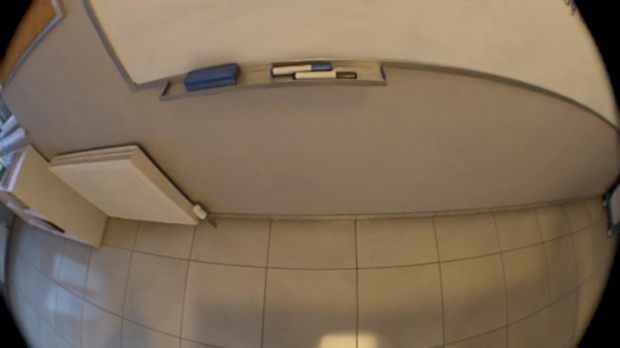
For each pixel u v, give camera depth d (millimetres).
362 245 1247
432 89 562
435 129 691
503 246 1123
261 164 901
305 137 764
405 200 1119
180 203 1067
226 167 926
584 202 1109
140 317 1085
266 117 692
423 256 1177
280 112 674
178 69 518
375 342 983
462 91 550
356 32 439
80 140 766
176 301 1144
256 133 753
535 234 1110
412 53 465
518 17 306
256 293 1161
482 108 587
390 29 423
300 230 1320
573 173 815
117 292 1160
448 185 985
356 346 985
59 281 1167
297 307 1112
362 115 669
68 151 833
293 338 1031
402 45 452
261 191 1085
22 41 257
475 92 543
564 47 296
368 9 390
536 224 1142
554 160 746
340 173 935
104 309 1094
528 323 832
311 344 1009
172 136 766
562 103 473
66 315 1025
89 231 1242
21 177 672
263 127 729
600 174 773
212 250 1293
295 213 1283
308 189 1053
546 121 565
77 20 335
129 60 472
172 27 416
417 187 1008
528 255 1055
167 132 747
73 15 317
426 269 1140
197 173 972
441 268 1129
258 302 1136
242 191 1093
